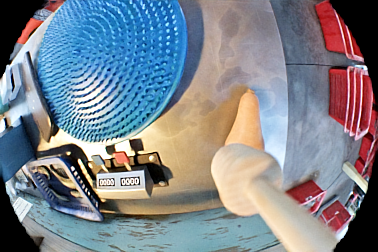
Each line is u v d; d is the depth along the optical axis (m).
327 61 0.868
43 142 0.289
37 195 0.414
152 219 0.343
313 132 1.148
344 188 1.620
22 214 0.268
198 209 0.346
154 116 0.227
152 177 0.303
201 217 0.327
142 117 0.225
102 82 0.185
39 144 0.292
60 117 0.218
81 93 0.191
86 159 0.299
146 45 0.177
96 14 0.143
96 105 0.200
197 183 0.312
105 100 0.201
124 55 0.176
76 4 0.135
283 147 0.280
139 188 0.259
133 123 0.228
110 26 0.153
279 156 0.288
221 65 0.226
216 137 0.272
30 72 0.165
